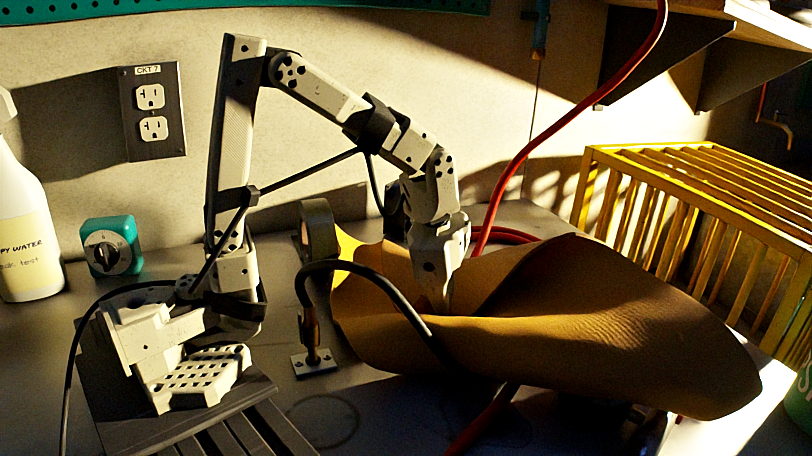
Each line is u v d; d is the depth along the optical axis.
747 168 0.805
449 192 0.351
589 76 0.799
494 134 0.762
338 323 0.421
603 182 0.944
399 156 0.319
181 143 0.511
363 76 0.621
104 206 0.537
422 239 0.379
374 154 0.302
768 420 0.349
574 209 0.822
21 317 0.420
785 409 0.356
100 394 0.293
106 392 0.296
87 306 0.457
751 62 0.834
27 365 0.359
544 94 0.771
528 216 0.766
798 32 0.590
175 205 0.582
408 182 0.381
